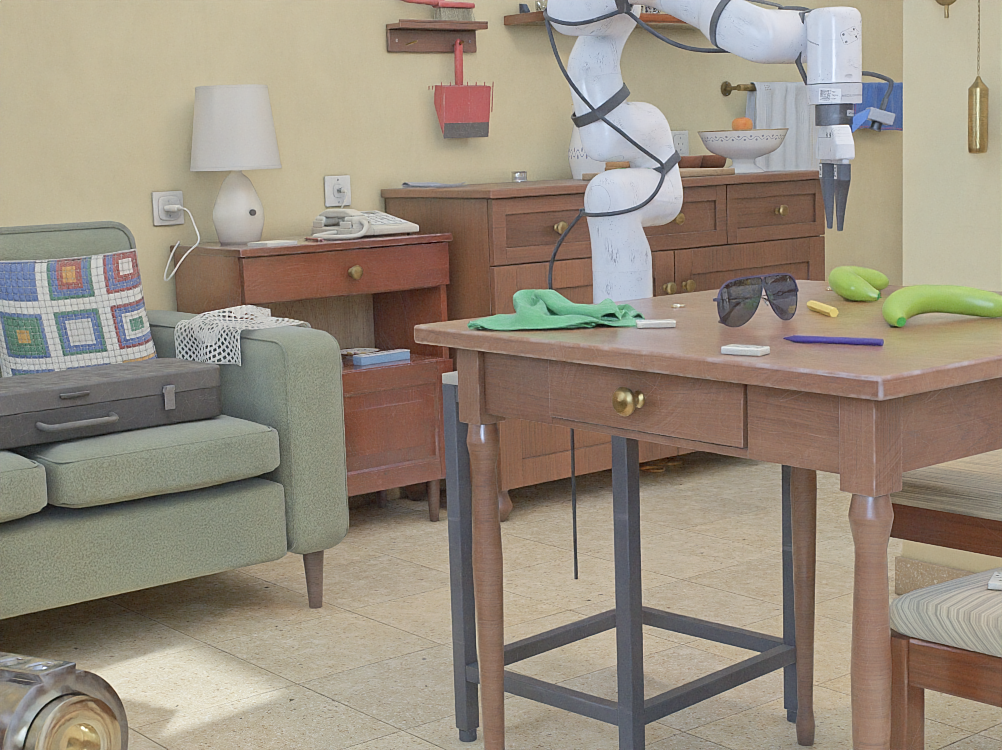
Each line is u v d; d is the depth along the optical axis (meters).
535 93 4.733
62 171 3.847
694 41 5.120
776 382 1.650
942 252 3.267
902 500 2.357
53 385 3.088
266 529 3.329
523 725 2.743
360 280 3.981
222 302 3.864
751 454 1.756
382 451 4.069
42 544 3.026
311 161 4.276
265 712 2.849
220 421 3.305
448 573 3.733
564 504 4.399
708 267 4.565
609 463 4.392
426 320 4.223
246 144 3.880
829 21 2.232
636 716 2.403
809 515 2.548
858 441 1.627
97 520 3.095
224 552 3.272
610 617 2.899
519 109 4.700
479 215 4.102
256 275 3.796
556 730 2.714
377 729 2.747
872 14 5.651
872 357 1.681
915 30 3.256
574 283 4.255
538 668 3.037
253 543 3.313
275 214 4.221
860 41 2.252
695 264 4.532
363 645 3.213
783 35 2.252
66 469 3.018
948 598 1.743
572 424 1.981
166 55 3.989
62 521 3.060
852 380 1.573
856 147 5.659
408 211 4.338
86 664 3.152
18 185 3.782
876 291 2.215
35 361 3.378
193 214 4.073
